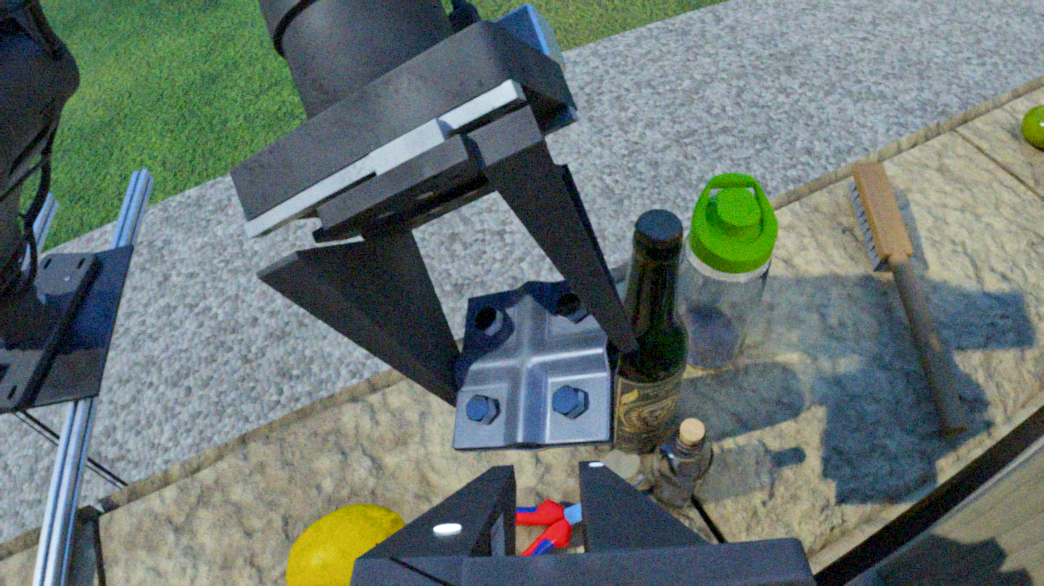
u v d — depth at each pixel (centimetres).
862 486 46.4
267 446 51.7
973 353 52.3
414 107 17.1
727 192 43.7
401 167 17.0
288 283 20.1
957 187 65.0
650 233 32.0
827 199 64.6
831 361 53.1
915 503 46.6
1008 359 51.6
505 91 16.3
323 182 18.5
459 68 16.5
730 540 44.9
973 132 70.4
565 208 17.8
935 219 62.1
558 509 45.5
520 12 24.2
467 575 9.1
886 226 56.4
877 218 56.9
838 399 51.0
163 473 51.0
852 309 56.1
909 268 53.7
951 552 20.9
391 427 52.3
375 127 17.6
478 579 9.0
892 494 45.9
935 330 50.4
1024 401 49.7
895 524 100.1
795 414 50.5
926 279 57.5
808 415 50.4
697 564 8.9
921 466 46.8
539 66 19.6
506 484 16.6
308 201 18.8
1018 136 69.6
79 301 59.5
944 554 21.3
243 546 46.6
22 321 53.3
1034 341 52.5
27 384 52.5
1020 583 18.0
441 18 19.7
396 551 10.3
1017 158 67.3
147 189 72.1
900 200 64.0
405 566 9.8
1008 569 18.4
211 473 50.4
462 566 9.7
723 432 50.1
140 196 70.0
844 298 56.9
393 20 18.3
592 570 9.0
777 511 45.9
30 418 70.7
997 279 57.0
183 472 51.5
